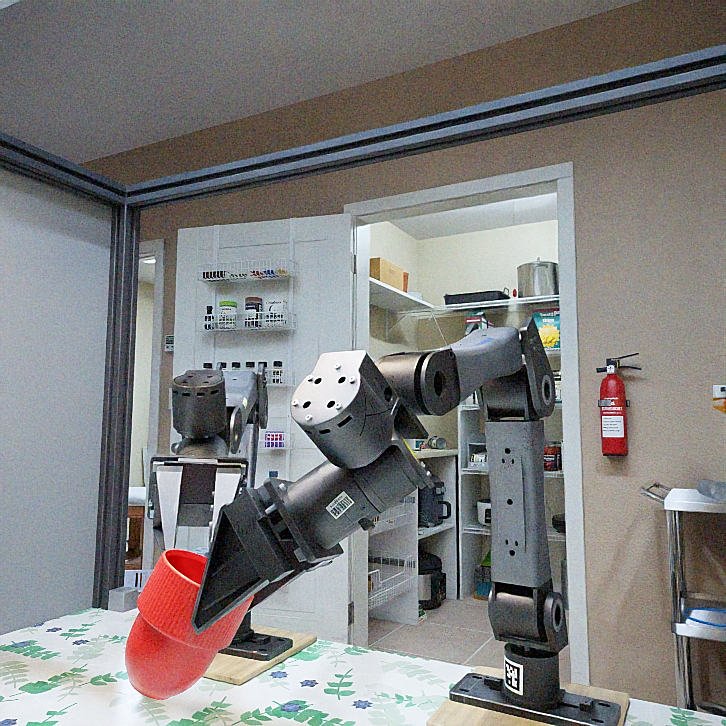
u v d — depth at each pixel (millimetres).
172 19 2758
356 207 2970
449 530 3989
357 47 2812
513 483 758
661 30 2416
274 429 2911
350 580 2805
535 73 2633
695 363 2255
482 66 2748
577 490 2388
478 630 3346
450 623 3460
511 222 4321
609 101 873
